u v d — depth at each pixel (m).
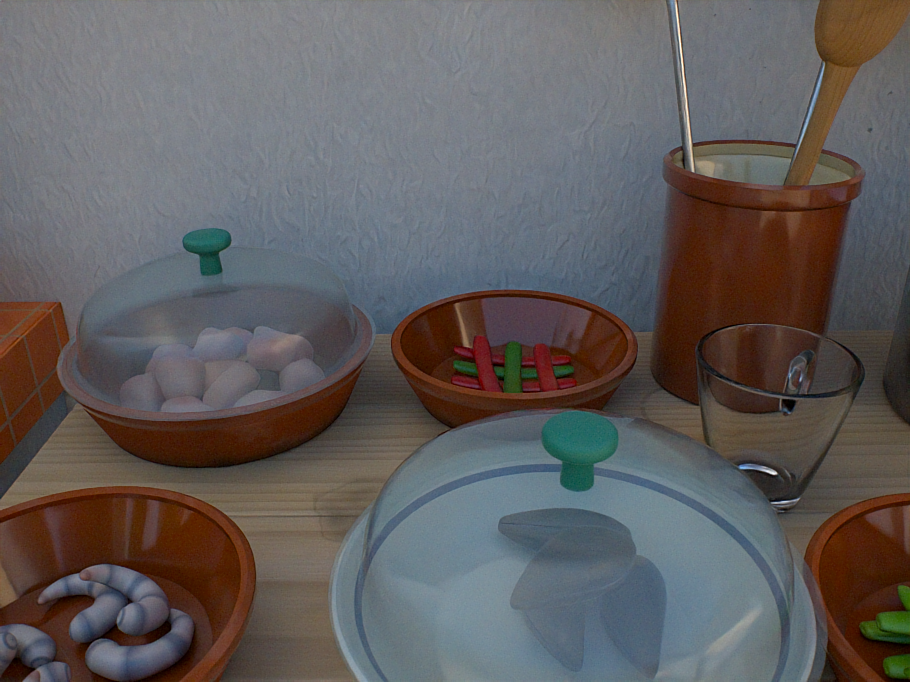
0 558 0.398
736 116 0.651
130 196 0.682
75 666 0.362
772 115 0.650
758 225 0.502
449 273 0.710
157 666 0.353
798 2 0.614
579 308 0.621
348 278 0.713
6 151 0.666
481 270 0.709
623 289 0.716
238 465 0.513
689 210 0.527
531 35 0.626
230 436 0.488
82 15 0.621
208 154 0.667
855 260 0.703
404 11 0.619
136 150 0.665
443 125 0.656
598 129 0.656
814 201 0.489
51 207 0.686
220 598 0.382
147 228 0.694
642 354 0.640
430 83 0.642
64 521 0.413
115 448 0.532
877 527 0.401
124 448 0.519
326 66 0.637
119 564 0.417
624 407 0.570
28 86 0.644
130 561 0.416
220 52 0.632
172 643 0.359
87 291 0.719
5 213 0.689
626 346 0.566
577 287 0.715
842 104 0.646
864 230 0.691
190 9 0.619
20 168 0.672
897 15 0.423
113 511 0.418
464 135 0.659
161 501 0.415
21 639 0.359
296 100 0.648
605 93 0.644
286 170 0.672
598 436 0.320
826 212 0.501
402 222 0.691
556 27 0.623
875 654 0.362
